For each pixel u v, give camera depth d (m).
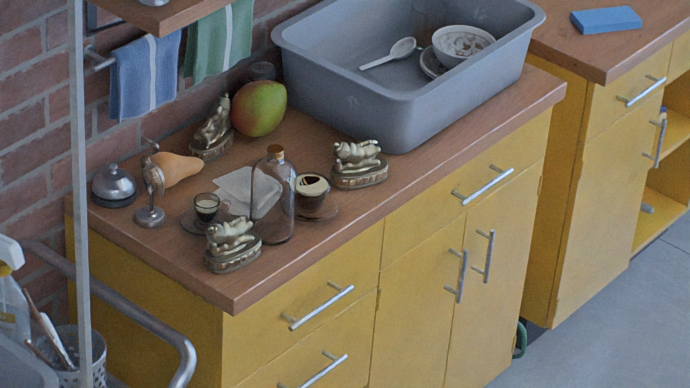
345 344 3.256
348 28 3.438
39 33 2.807
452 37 3.479
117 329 3.105
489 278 3.644
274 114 3.146
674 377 4.109
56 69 2.880
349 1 3.407
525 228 3.679
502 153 3.434
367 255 3.173
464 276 3.437
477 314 3.676
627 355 4.166
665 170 4.502
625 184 4.031
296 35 3.306
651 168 4.532
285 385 3.140
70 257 3.107
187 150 3.174
